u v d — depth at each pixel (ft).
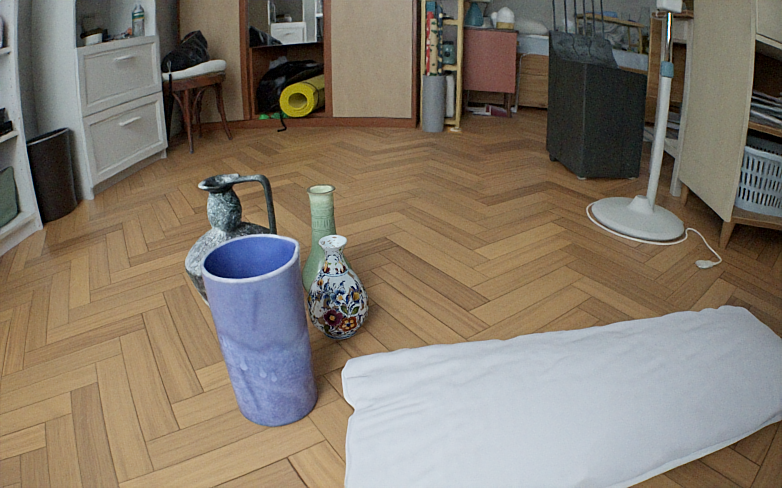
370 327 2.854
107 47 4.782
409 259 3.649
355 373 2.164
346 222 4.290
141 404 2.127
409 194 4.964
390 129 7.973
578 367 1.929
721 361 1.874
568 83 5.434
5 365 2.191
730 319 2.276
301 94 8.531
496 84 8.900
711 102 3.879
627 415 1.673
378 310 3.021
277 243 2.079
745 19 2.879
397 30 7.289
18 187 4.068
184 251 3.762
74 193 4.828
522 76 10.048
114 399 2.127
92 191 5.157
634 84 5.163
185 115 6.765
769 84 4.060
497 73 8.790
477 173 5.678
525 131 8.126
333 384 2.391
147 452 1.843
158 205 4.816
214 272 1.963
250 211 4.563
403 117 8.010
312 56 9.485
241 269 2.109
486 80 8.894
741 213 3.772
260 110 8.437
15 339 2.458
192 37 6.582
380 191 5.047
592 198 5.000
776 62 3.895
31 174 4.134
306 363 2.086
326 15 7.288
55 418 1.903
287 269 1.819
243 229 2.601
